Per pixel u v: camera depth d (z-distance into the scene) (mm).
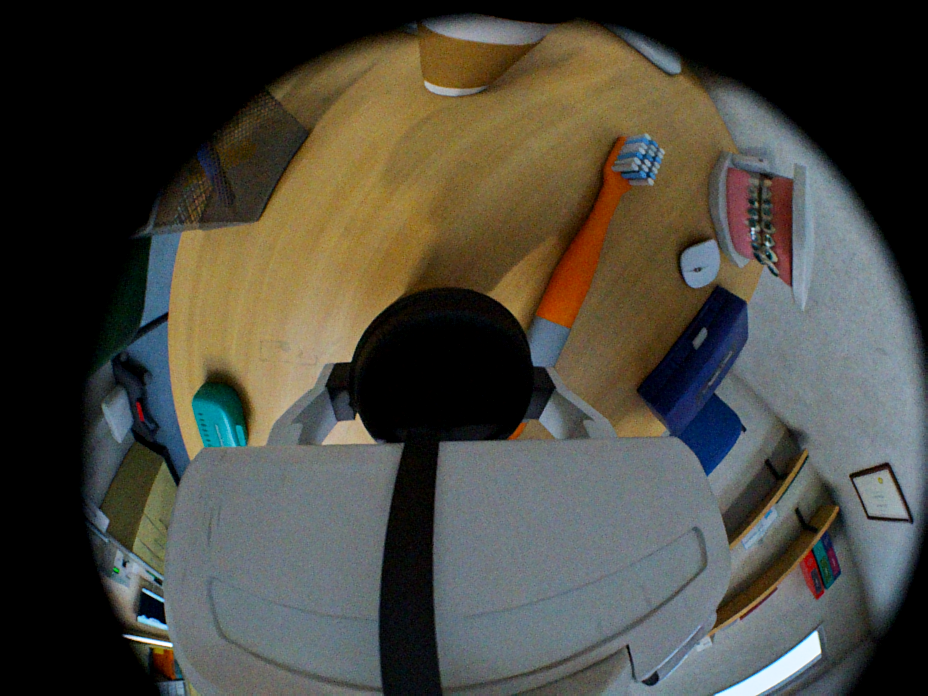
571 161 74
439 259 120
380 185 63
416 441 52
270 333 95
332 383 67
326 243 77
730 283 186
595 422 86
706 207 92
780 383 463
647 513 57
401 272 117
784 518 497
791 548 378
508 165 76
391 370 63
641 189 92
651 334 220
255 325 82
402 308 57
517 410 85
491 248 125
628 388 269
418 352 62
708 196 77
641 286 174
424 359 64
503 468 54
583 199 104
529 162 75
